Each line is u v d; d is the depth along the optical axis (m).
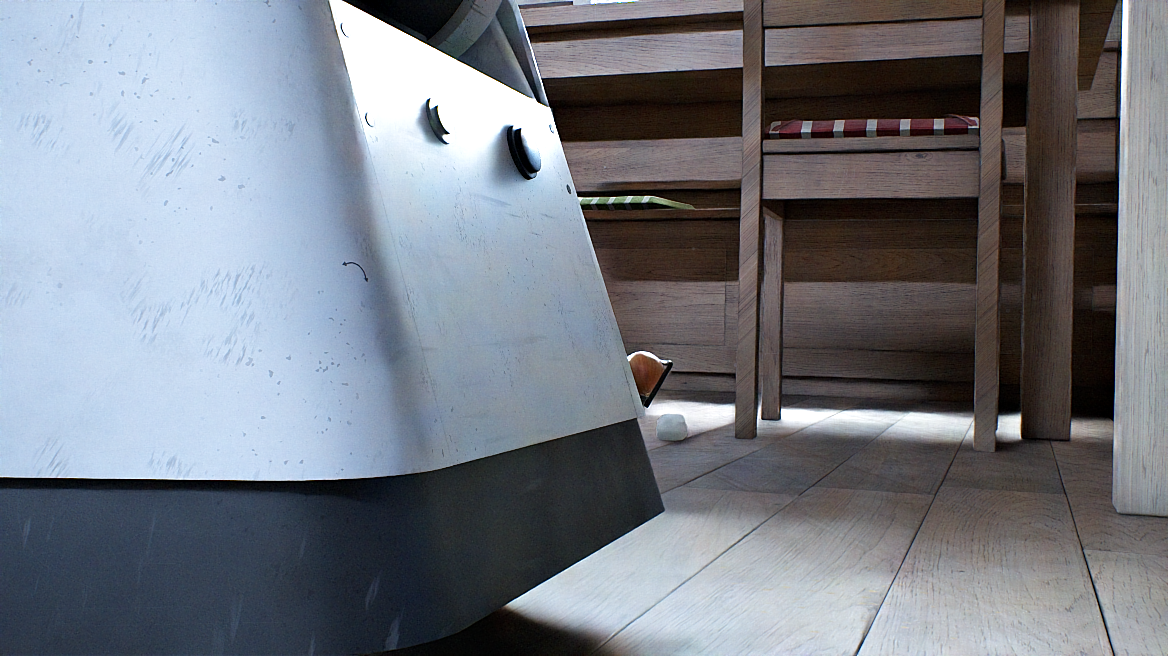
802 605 0.730
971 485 1.316
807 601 0.741
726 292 2.997
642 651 0.620
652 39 2.120
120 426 0.390
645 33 2.125
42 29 0.419
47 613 0.380
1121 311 1.128
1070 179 1.875
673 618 0.691
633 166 3.487
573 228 0.674
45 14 0.420
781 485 1.283
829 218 2.126
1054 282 1.882
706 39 2.085
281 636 0.384
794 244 2.938
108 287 0.400
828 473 1.399
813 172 1.782
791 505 1.135
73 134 0.411
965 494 1.238
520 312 0.554
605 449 0.629
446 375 0.458
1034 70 1.896
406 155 0.485
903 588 0.785
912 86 2.604
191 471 0.388
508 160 0.603
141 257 0.403
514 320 0.544
